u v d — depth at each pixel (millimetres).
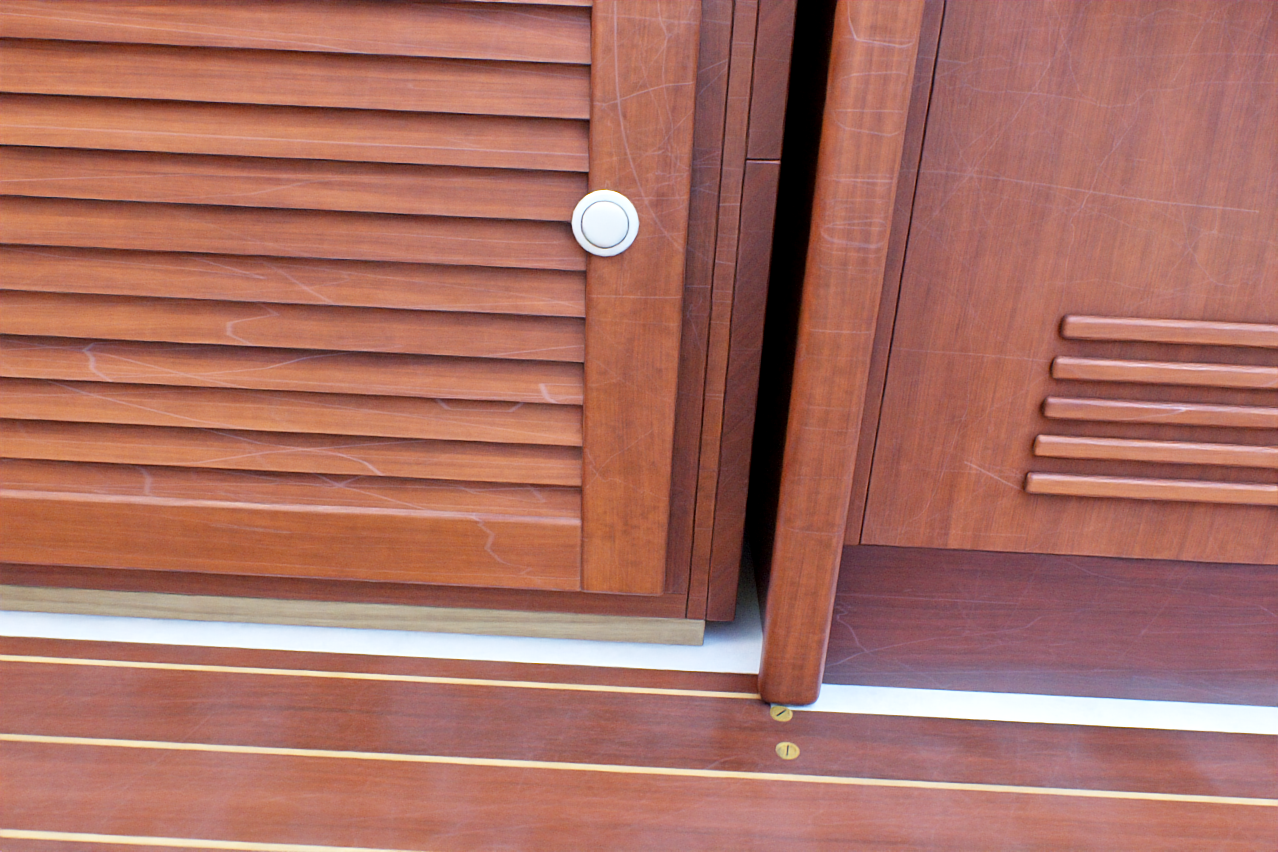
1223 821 561
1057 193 507
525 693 627
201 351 578
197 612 671
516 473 603
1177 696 640
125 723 593
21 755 569
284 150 525
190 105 521
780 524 572
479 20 499
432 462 602
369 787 558
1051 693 642
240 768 567
